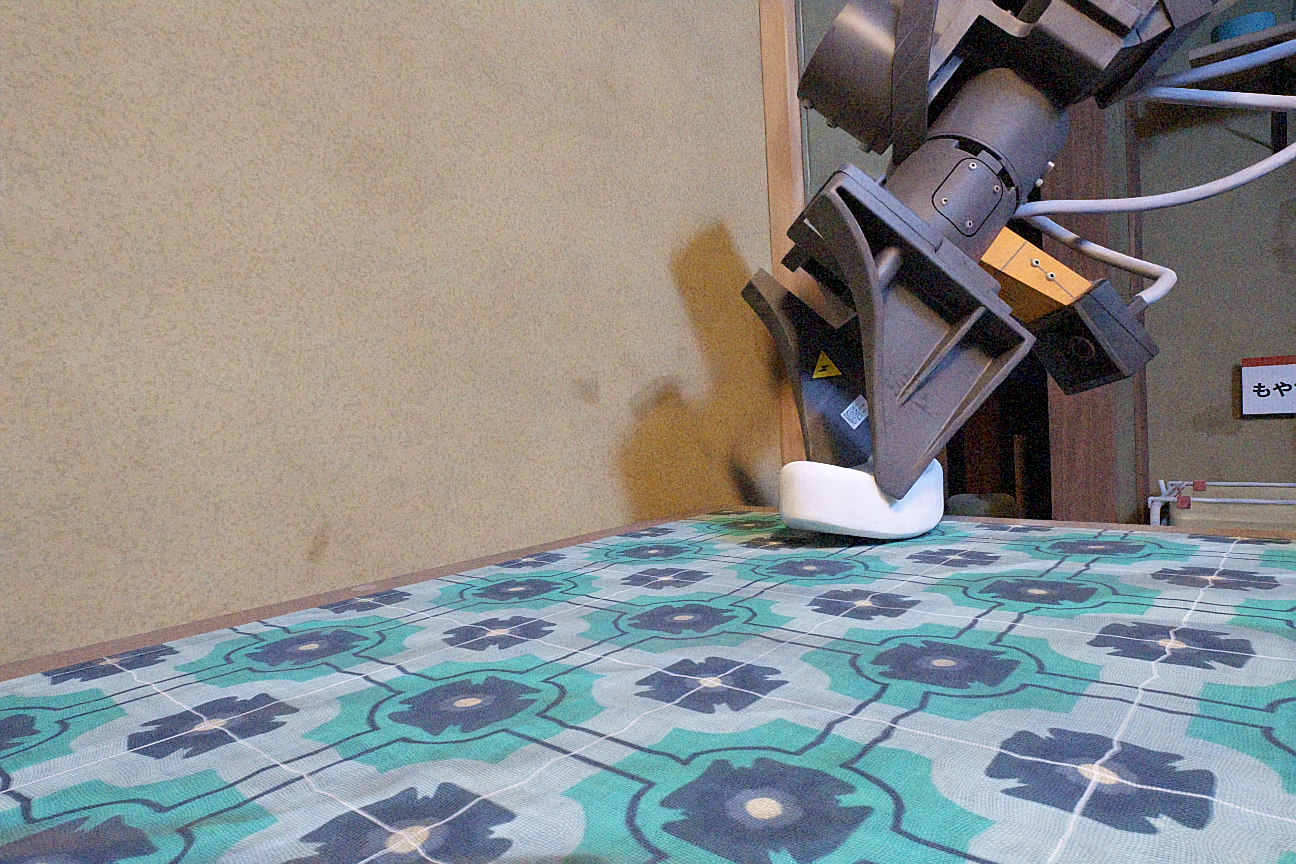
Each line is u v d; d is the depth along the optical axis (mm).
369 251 320
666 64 472
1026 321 372
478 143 363
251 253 284
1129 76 365
